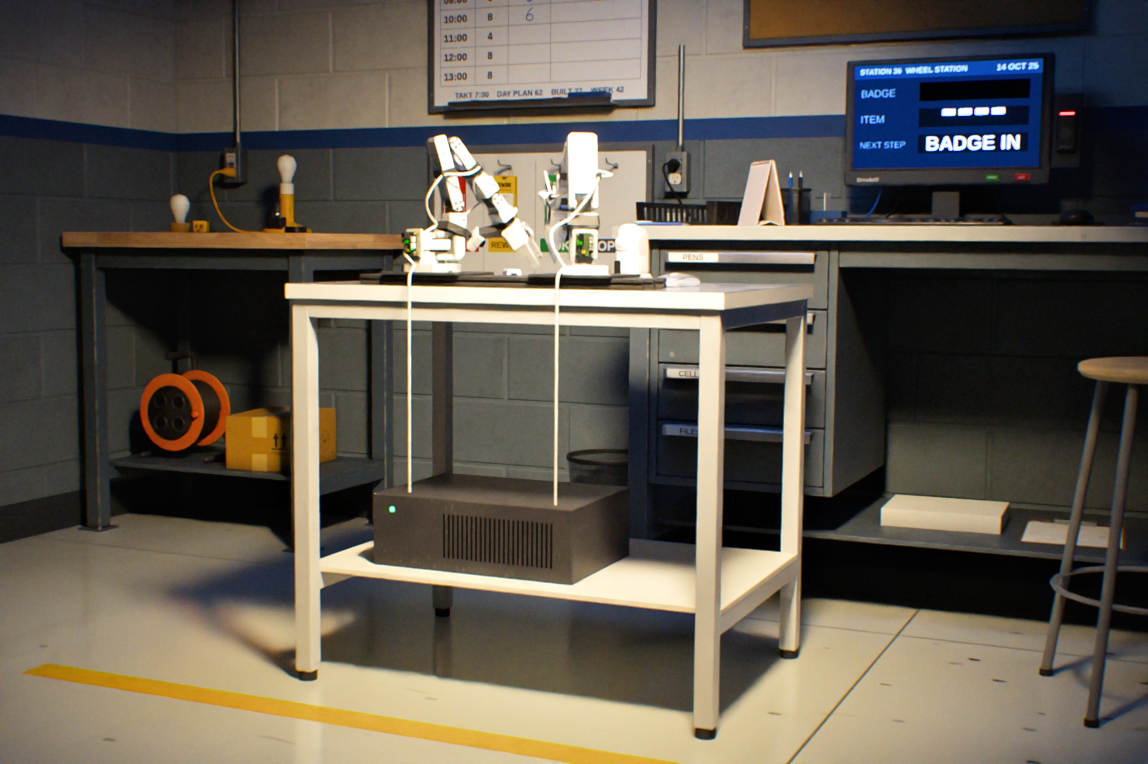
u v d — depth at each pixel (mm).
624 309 2615
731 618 2694
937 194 3774
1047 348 3830
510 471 4498
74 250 4492
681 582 2839
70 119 4450
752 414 3462
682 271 3502
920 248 3276
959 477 3951
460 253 2826
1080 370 2821
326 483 4274
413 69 4519
